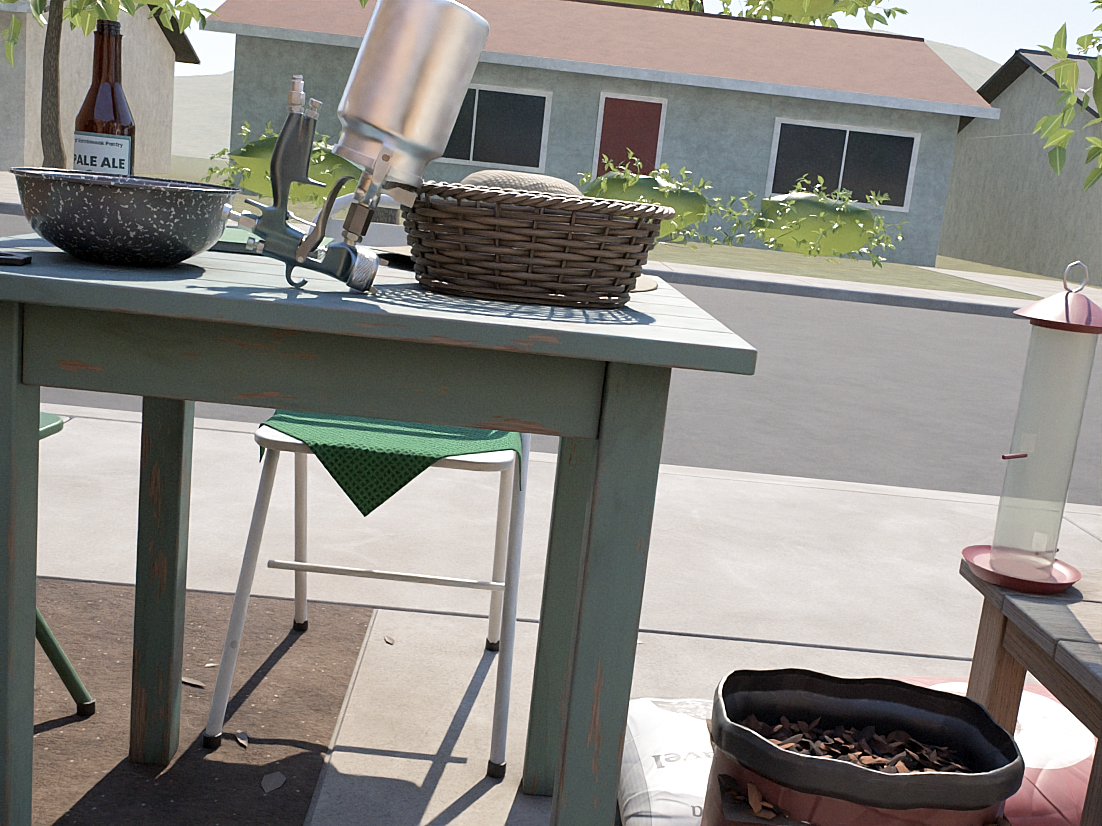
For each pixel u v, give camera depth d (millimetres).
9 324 969
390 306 965
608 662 1044
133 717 1601
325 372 995
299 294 980
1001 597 1274
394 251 1330
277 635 2086
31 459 1027
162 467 1533
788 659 2228
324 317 927
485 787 1650
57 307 977
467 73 989
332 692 1892
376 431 1714
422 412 1004
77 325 981
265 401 998
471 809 1589
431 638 2146
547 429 1010
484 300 1083
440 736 1783
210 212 1049
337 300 967
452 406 1004
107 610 2117
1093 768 1111
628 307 1157
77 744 1646
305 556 2042
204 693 1840
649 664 2135
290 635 2093
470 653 2099
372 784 1626
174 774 1598
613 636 1039
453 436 1735
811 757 1072
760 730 1265
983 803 1077
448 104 984
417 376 998
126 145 1248
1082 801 1574
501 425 1008
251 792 1571
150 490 1538
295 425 1698
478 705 1899
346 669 1983
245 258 1235
